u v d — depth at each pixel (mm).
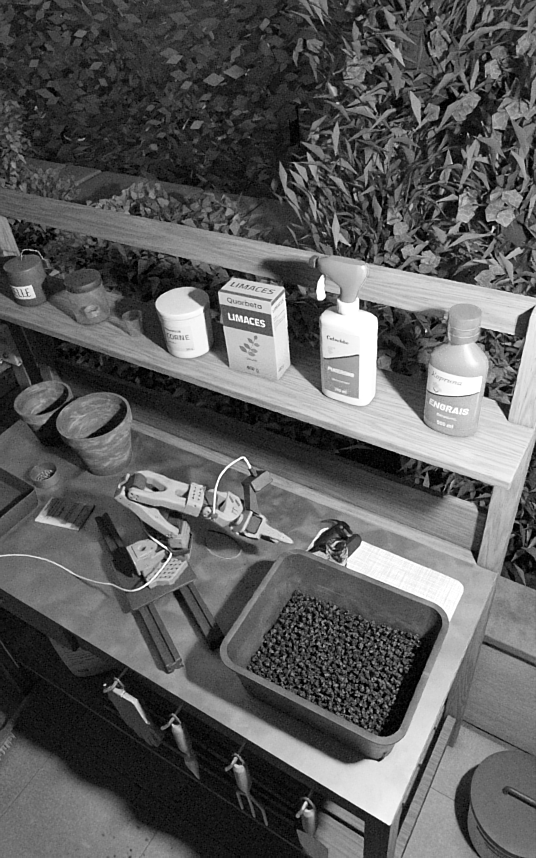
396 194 1547
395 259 1621
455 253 1643
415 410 1065
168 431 1644
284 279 1130
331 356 1042
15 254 1523
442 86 1380
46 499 1511
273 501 1449
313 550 1325
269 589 1147
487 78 1392
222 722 1092
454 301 978
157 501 1139
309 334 2035
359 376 1040
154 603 1277
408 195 1662
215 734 1711
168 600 1279
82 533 1426
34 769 1875
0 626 2241
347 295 970
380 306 1735
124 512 1461
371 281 1036
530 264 1516
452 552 1309
